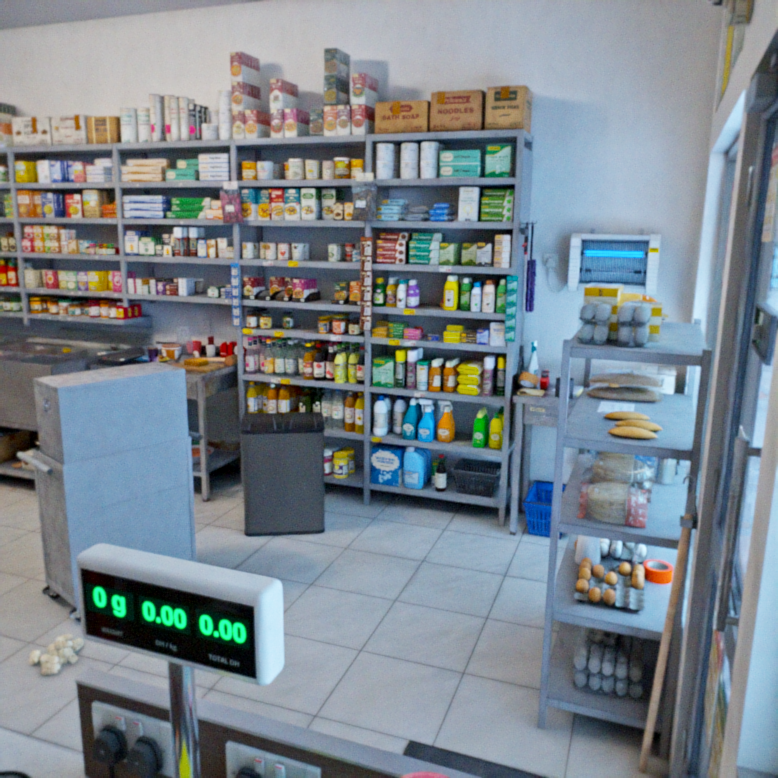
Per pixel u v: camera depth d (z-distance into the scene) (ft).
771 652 3.260
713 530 6.647
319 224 14.475
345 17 14.505
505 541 13.668
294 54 15.040
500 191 13.322
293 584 11.925
